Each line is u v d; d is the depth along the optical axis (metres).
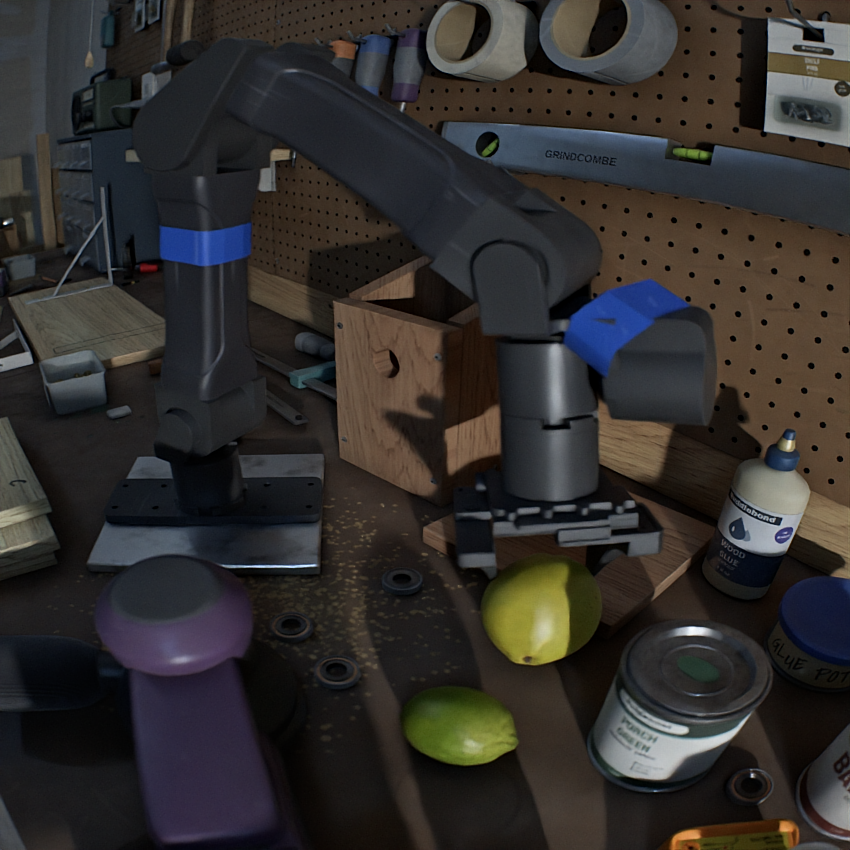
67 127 2.408
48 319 1.132
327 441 0.763
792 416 0.527
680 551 0.556
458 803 0.342
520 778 0.361
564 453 0.382
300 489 0.630
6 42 2.452
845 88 0.362
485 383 0.620
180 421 0.514
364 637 0.481
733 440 0.582
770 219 0.482
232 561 0.539
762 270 0.506
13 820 0.280
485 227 0.338
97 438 0.749
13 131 2.763
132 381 0.908
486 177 0.349
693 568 0.560
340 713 0.409
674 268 0.572
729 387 0.569
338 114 0.351
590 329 0.342
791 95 0.397
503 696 0.428
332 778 0.356
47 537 0.510
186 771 0.253
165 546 0.551
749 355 0.543
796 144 0.437
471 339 0.580
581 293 0.401
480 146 0.668
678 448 0.639
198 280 0.460
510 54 0.553
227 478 0.579
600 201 0.606
